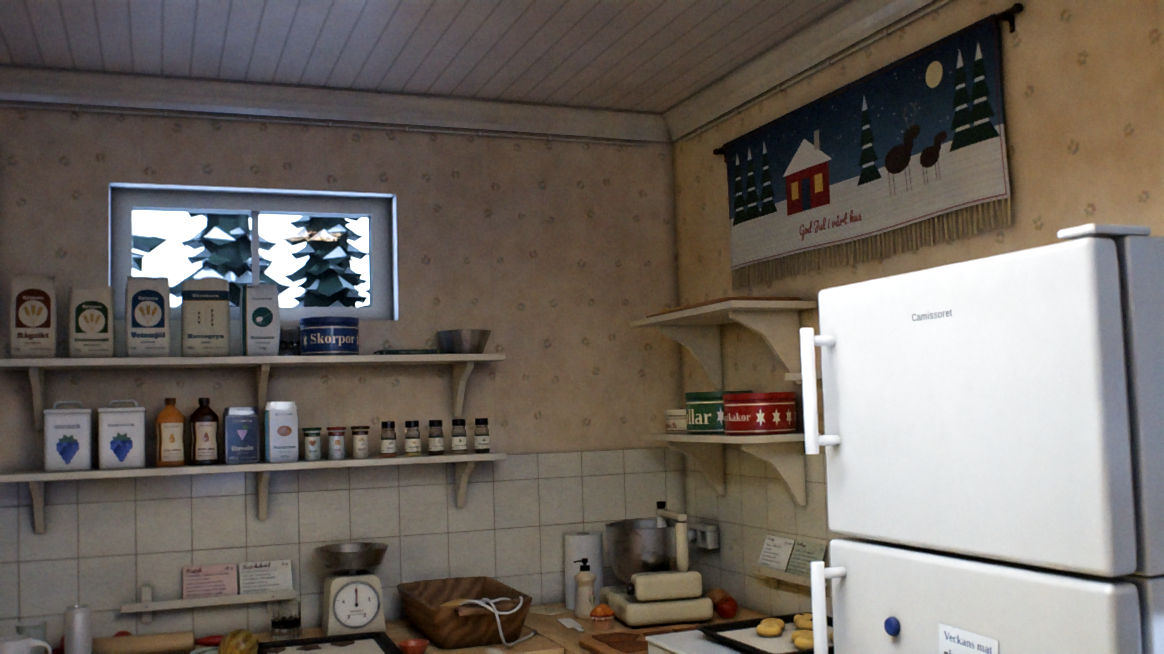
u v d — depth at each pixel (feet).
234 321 10.460
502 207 11.575
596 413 11.785
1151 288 4.337
